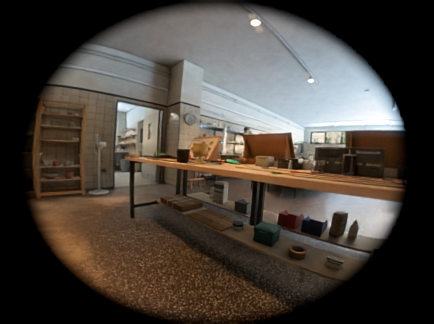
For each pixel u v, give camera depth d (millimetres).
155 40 2722
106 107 3002
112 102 3064
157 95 3694
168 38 2675
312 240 1428
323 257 882
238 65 3608
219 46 2911
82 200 2239
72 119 2632
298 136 9999
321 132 10089
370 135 884
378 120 6925
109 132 3098
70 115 2282
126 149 6514
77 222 1522
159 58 3379
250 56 3200
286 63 3344
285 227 1335
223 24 2283
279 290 824
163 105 3823
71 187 2673
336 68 3239
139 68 3323
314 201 2838
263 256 1186
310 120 8548
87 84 2707
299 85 4414
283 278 931
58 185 2569
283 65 3442
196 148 1001
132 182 1759
